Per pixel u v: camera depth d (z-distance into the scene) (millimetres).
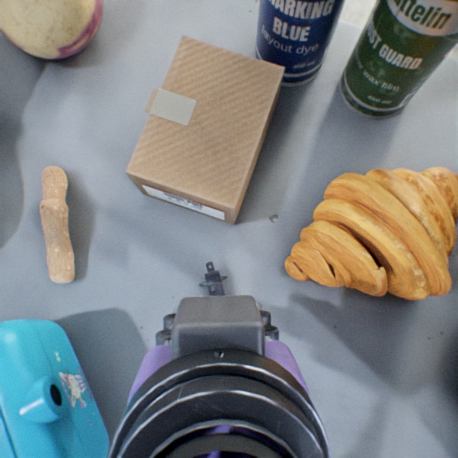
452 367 312
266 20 303
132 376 308
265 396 111
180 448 105
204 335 128
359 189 279
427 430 302
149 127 293
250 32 373
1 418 220
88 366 309
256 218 336
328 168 346
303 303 321
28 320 266
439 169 315
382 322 318
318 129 353
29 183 340
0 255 327
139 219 334
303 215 337
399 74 292
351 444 300
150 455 110
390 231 273
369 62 300
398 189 282
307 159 347
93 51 367
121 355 311
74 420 251
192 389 112
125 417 119
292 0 268
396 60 280
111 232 332
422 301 322
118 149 347
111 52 367
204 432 132
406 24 252
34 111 354
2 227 332
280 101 359
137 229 332
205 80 301
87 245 329
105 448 274
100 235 331
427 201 287
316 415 122
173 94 298
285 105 358
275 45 317
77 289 321
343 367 311
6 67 362
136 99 358
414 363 312
